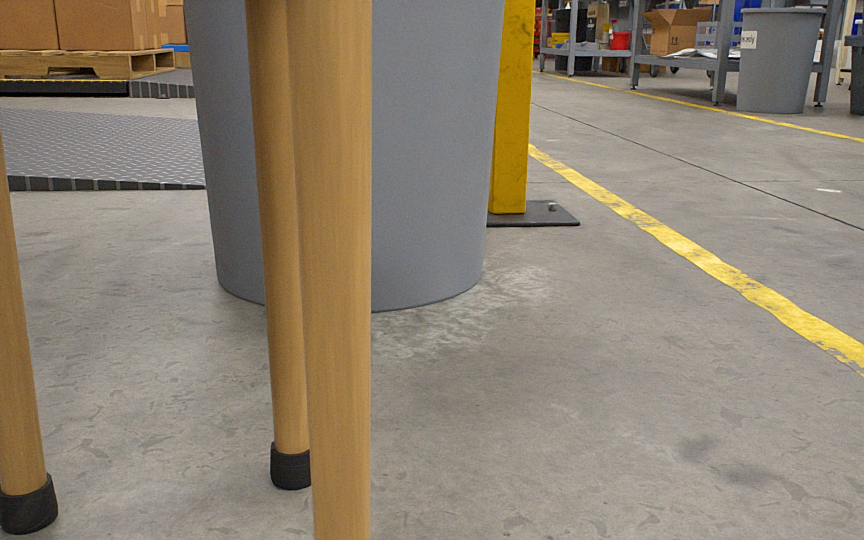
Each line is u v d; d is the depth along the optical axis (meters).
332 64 0.300
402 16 0.784
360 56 0.305
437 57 0.818
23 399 0.470
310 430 0.356
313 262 0.326
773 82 3.247
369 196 0.328
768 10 3.170
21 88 3.543
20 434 0.474
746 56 3.309
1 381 0.460
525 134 1.304
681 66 3.944
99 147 1.891
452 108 0.850
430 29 0.803
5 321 0.452
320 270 0.326
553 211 1.368
